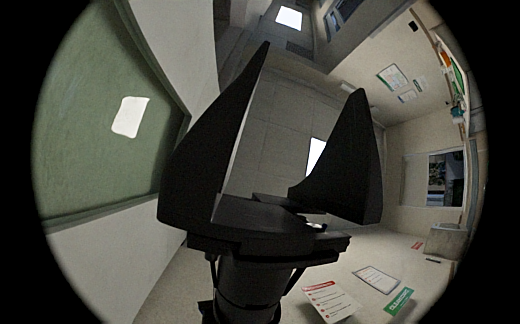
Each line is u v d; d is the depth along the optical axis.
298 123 1.653
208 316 0.063
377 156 0.054
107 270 0.076
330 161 0.084
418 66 0.546
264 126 1.556
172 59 0.229
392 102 1.319
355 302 0.252
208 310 0.072
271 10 1.951
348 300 0.280
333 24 1.327
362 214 0.050
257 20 1.421
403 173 1.476
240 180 1.433
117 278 0.093
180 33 0.200
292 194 0.133
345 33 1.017
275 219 0.055
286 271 0.062
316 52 1.822
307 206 0.102
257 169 1.490
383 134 2.025
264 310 0.054
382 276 0.403
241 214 0.053
